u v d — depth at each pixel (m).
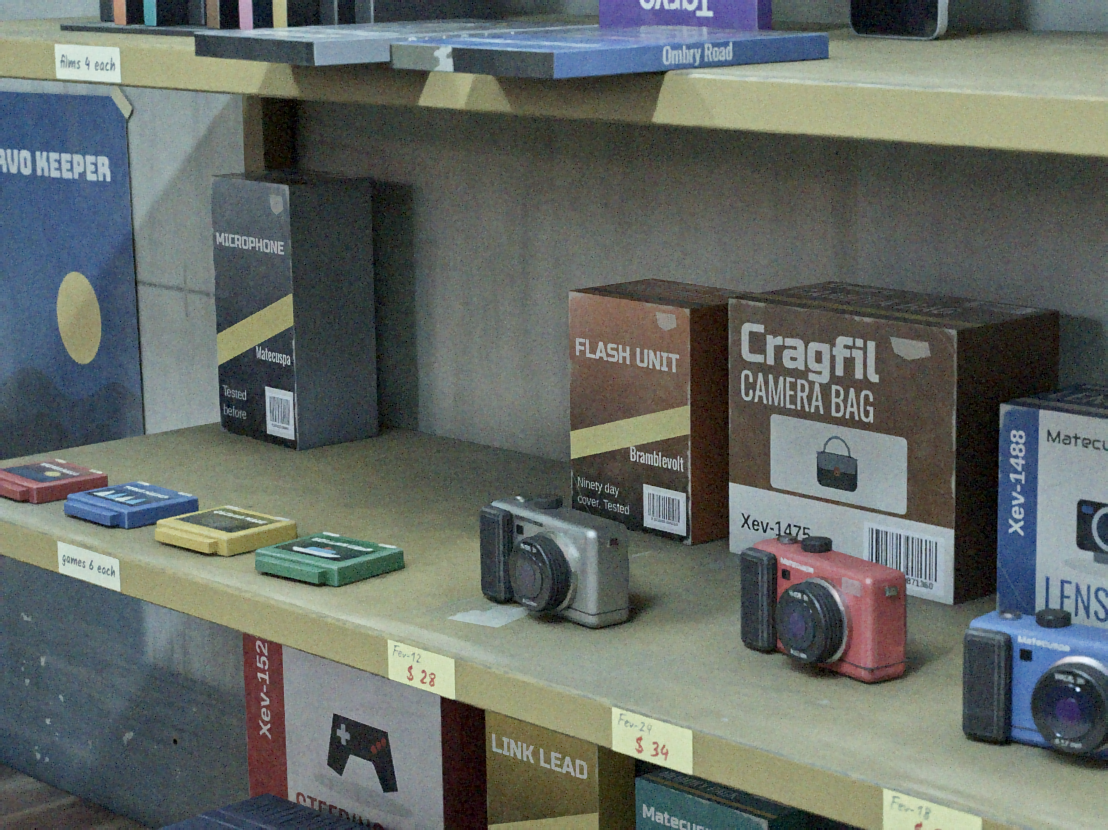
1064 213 1.668
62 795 2.652
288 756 2.188
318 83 1.538
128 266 2.444
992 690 1.338
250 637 2.205
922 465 1.610
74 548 1.808
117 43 1.685
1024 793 1.276
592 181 1.979
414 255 2.144
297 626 1.631
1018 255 1.699
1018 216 1.694
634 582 1.677
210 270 2.356
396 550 1.713
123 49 1.679
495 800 2.020
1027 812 1.249
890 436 1.626
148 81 1.664
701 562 1.723
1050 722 1.310
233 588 1.680
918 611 1.598
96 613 2.580
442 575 1.702
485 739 2.061
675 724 1.396
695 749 1.387
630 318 1.779
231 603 1.680
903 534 1.630
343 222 2.088
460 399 2.128
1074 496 1.531
